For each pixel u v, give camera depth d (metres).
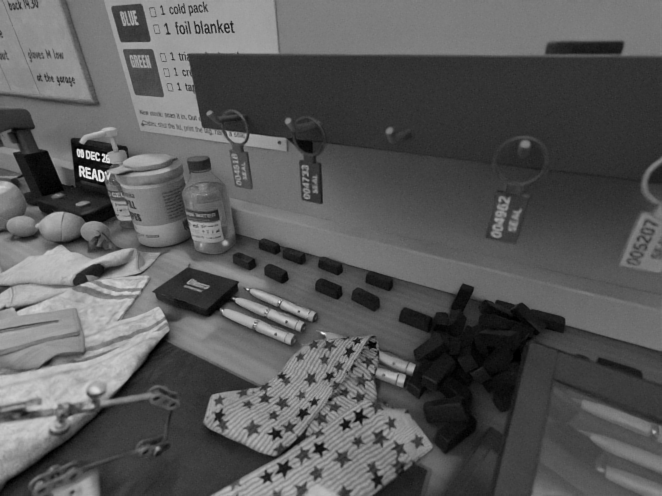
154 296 0.538
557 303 0.468
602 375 0.235
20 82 0.901
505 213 0.266
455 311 0.478
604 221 0.436
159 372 0.410
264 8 0.516
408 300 0.527
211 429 0.338
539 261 0.495
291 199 0.659
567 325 0.476
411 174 0.527
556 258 0.482
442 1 0.414
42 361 0.394
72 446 0.334
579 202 0.439
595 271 0.466
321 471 0.307
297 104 0.330
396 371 0.393
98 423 0.355
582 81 0.226
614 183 0.414
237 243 0.683
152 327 0.470
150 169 0.610
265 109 0.350
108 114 0.803
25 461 0.302
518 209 0.260
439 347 0.398
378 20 0.455
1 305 0.512
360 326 0.479
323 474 0.305
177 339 0.458
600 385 0.233
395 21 0.447
